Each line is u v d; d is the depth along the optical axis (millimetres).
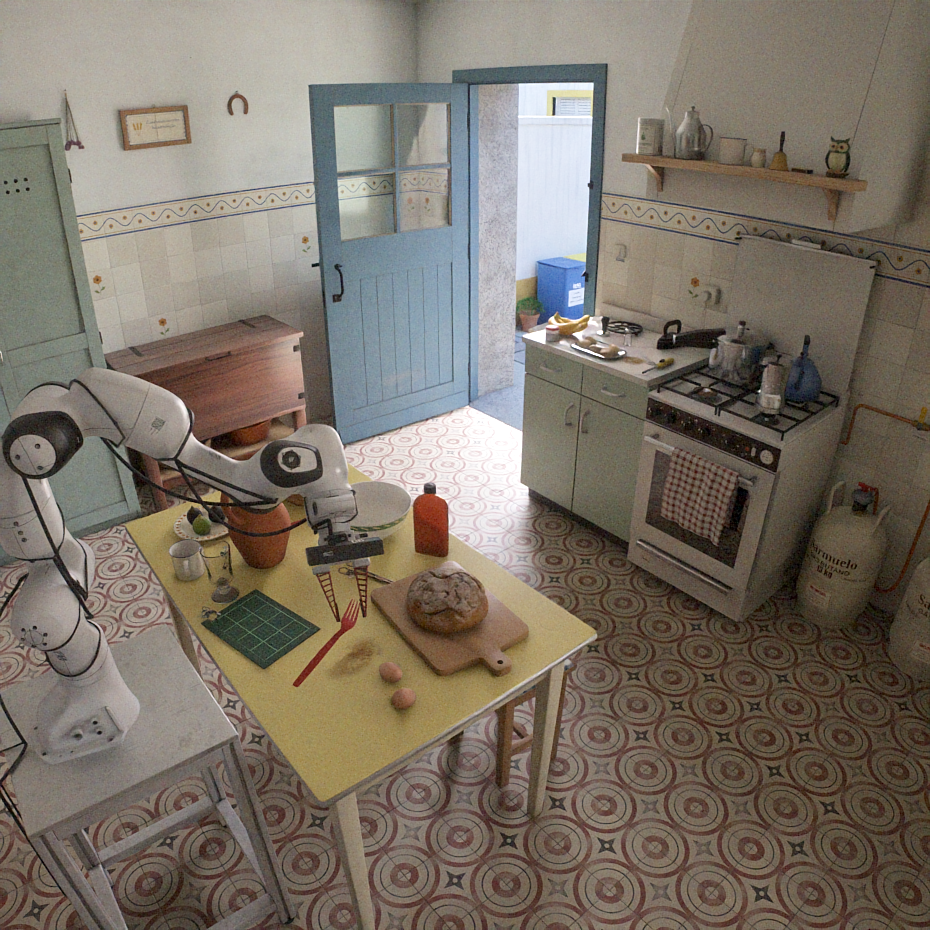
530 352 3176
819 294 2483
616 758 2136
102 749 1243
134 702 1331
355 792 1353
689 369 2845
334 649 1565
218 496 2169
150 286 3470
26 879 1719
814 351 2557
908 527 2526
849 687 2339
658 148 2197
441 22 3657
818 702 2288
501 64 3433
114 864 1782
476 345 4518
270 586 1769
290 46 3428
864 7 1749
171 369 3200
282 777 2084
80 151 3001
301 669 1506
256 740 2215
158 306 3538
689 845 1838
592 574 3012
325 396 4439
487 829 1920
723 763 2090
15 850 1796
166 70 3097
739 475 2358
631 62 2850
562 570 3044
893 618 2654
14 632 1058
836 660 2466
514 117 4043
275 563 1838
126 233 3287
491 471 3838
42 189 2591
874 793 1936
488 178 4101
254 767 2116
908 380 2370
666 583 2938
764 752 2115
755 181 2034
